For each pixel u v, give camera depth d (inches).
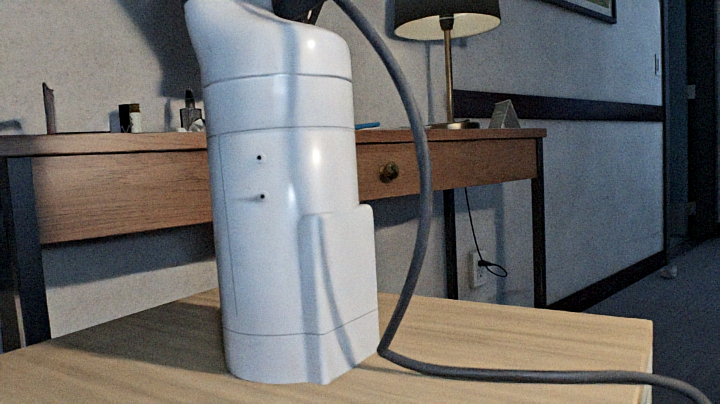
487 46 69.32
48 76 35.02
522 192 76.25
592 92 91.17
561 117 82.54
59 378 12.23
